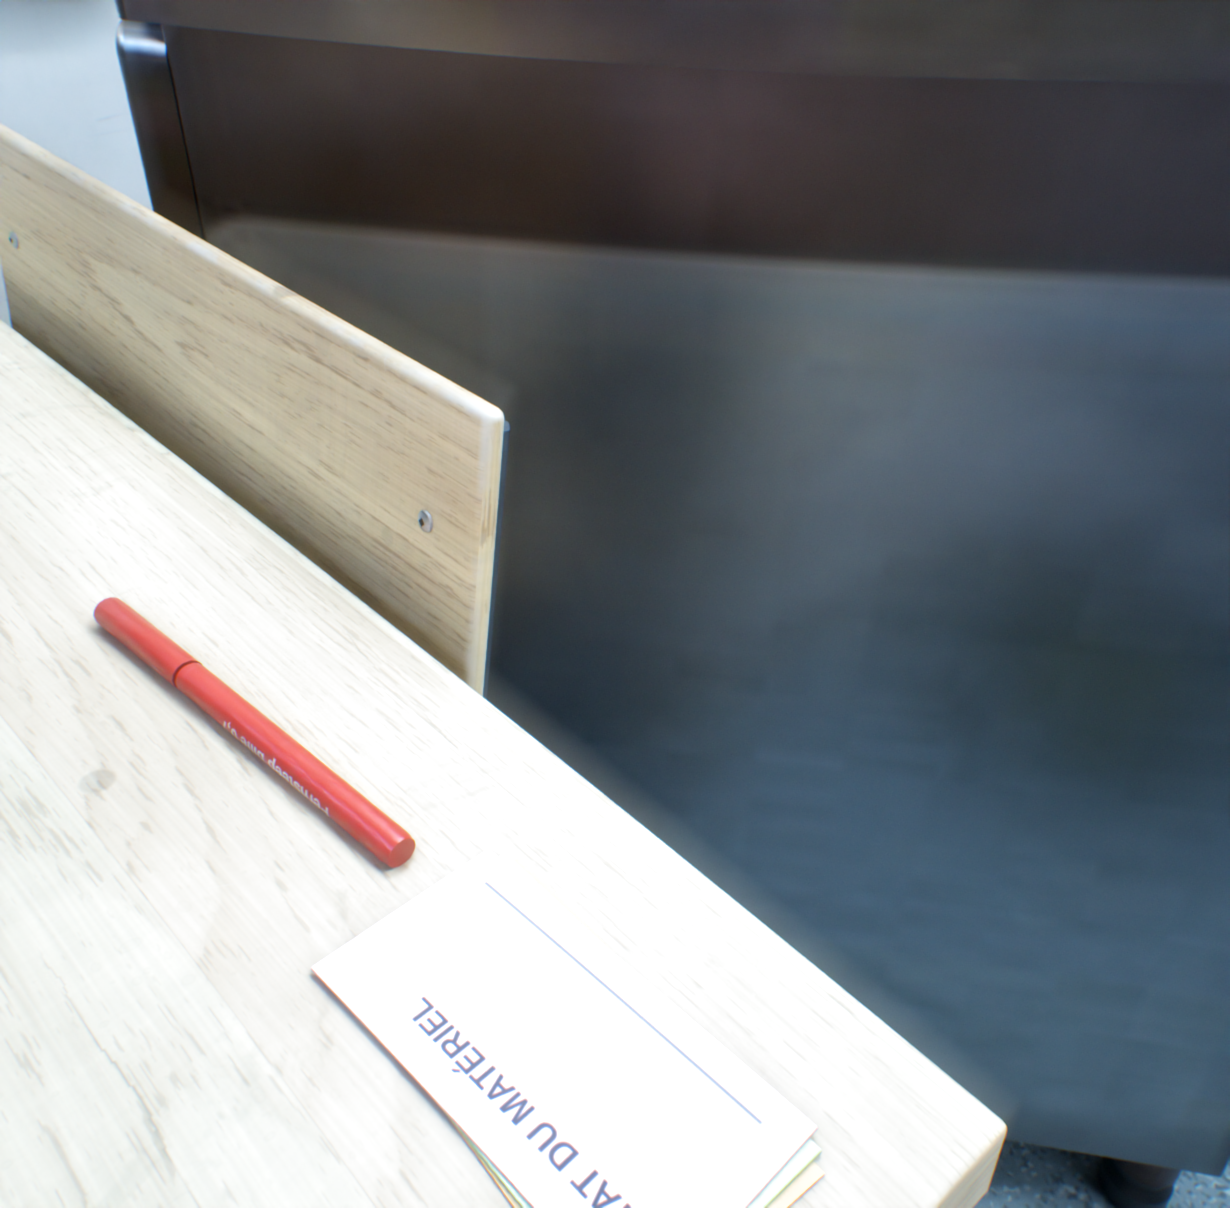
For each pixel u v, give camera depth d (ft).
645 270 1.980
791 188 1.881
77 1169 0.842
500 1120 0.863
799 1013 0.951
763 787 2.602
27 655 1.293
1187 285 1.901
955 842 2.623
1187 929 2.680
